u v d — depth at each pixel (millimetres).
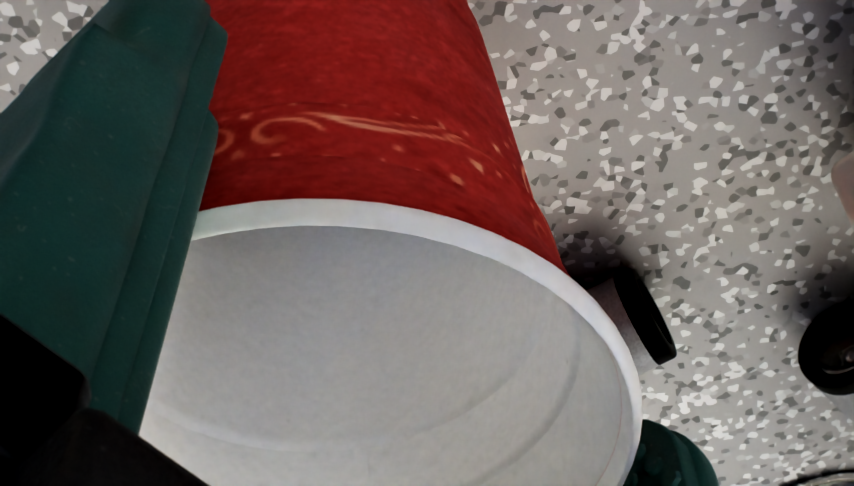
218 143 150
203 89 129
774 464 345
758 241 289
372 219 132
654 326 277
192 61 131
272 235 226
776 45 253
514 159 175
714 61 255
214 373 202
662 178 275
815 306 304
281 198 135
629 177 274
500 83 256
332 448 199
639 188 276
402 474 194
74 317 91
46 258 93
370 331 213
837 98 263
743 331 309
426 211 134
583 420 172
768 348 314
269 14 174
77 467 69
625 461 162
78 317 91
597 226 283
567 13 246
